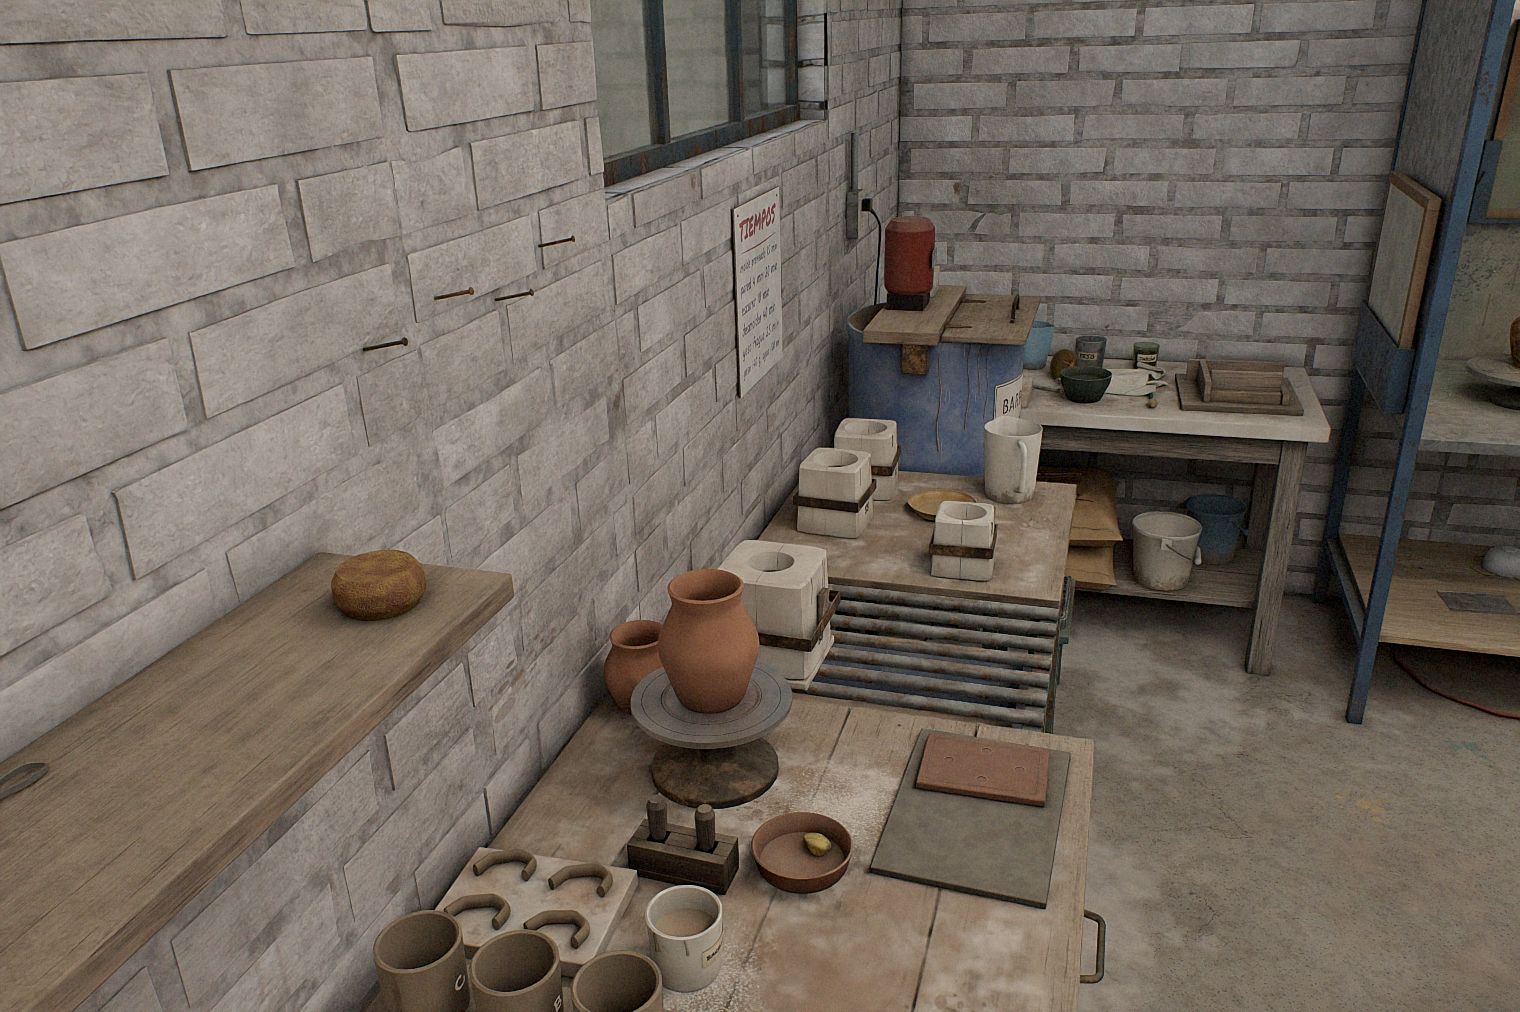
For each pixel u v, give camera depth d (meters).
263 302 0.993
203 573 0.952
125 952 0.643
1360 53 3.158
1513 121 3.081
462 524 1.327
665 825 1.354
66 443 0.814
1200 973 2.332
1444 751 2.985
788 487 2.702
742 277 2.211
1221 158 3.355
